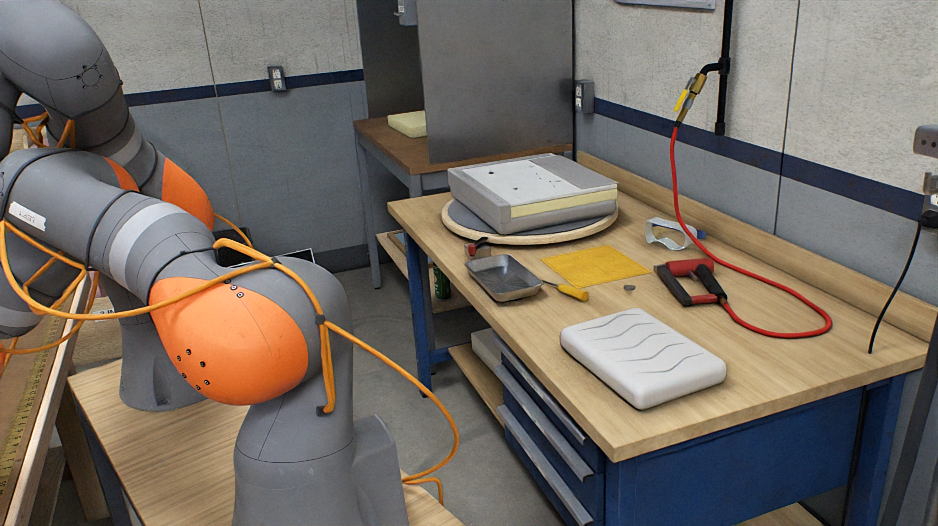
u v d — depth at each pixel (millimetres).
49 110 1081
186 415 1437
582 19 2733
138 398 1459
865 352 1552
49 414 1553
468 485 2438
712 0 2029
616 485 1417
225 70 3599
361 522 1047
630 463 1398
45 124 1141
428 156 2757
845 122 1700
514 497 2372
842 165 1731
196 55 3531
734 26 1984
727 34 1966
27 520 1291
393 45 3539
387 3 3462
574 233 2188
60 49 1011
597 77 2709
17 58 1012
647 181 2482
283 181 3885
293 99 3761
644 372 1424
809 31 1749
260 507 994
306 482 983
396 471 1090
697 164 2248
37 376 1675
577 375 1532
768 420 1506
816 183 1817
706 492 1591
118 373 1604
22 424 1497
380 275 4098
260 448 986
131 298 1409
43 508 2046
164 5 3411
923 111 1511
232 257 3601
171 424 1412
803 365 1519
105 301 3285
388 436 1087
